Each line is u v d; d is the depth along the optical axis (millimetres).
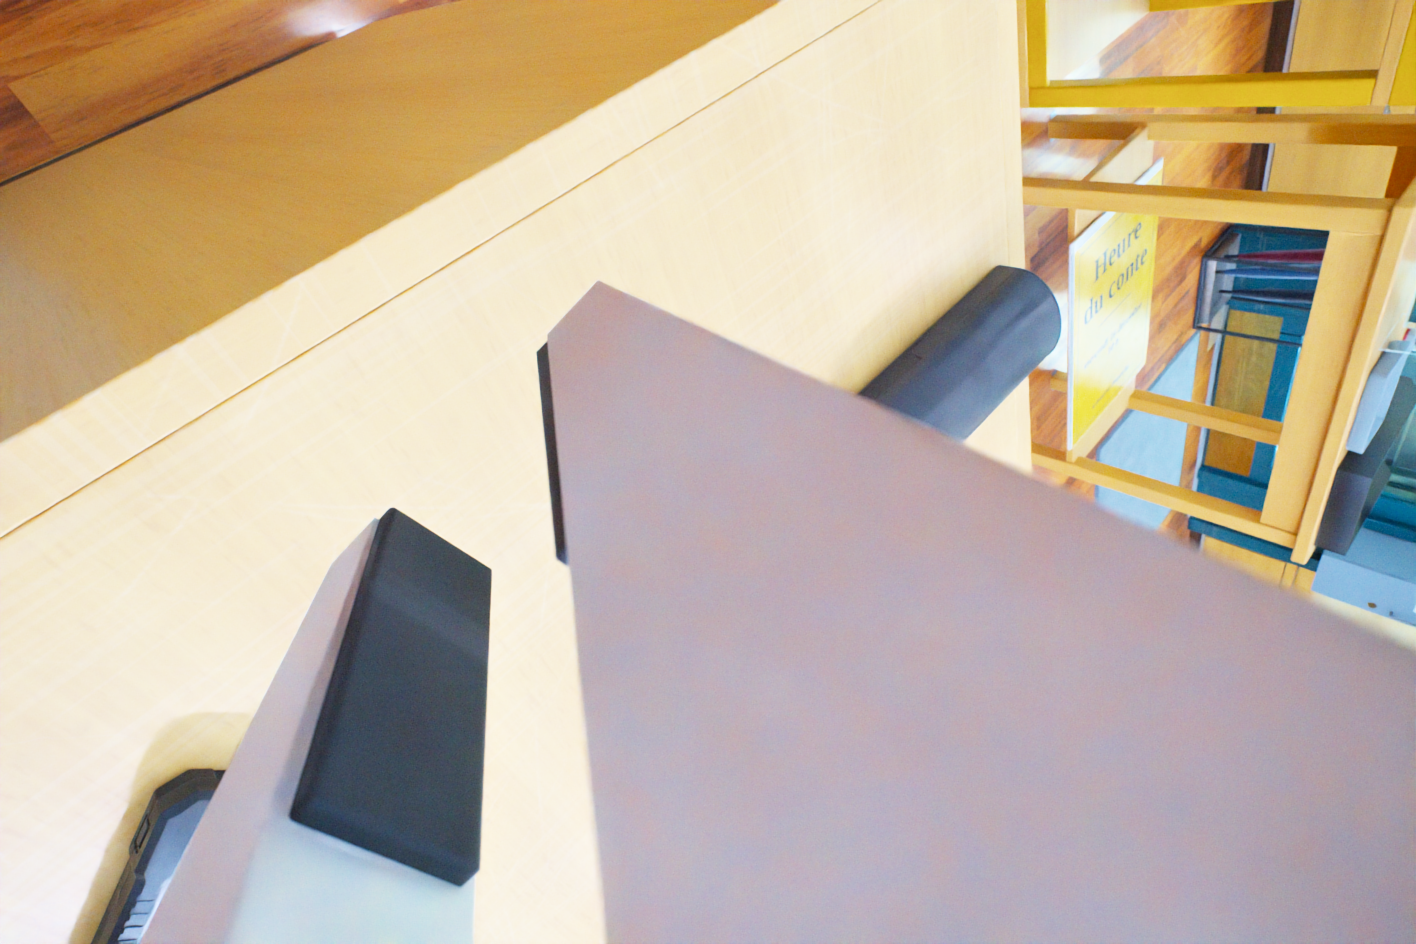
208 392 193
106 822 210
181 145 490
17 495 174
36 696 190
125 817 213
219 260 234
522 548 274
